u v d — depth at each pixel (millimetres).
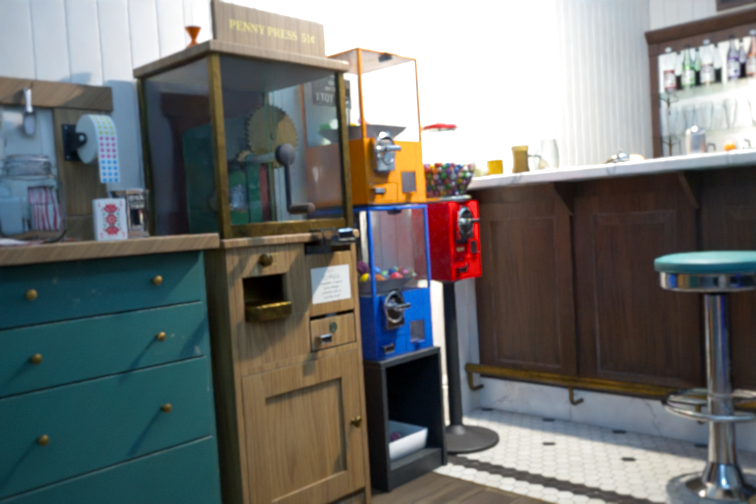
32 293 1416
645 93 4757
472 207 2776
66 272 1492
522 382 3173
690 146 2520
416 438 2529
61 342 1483
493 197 3206
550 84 3843
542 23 3788
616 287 2816
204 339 1735
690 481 2250
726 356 2161
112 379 1564
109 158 1842
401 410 2691
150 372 1630
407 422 2674
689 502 2136
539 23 3765
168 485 1661
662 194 2660
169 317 1666
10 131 1835
